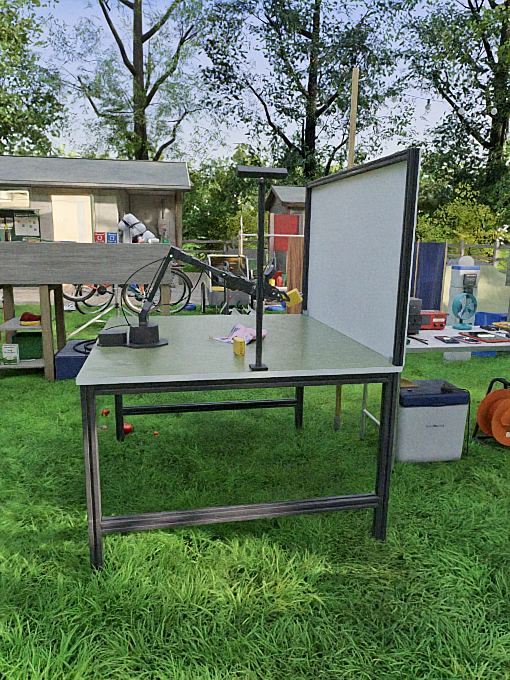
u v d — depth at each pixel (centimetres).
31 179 1092.2
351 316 233.0
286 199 1256.4
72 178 1124.2
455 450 278.2
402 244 177.1
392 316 192.2
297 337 234.0
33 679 136.1
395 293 189.3
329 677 140.2
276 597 167.7
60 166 1213.1
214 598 165.9
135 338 209.9
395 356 184.1
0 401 355.8
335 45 1565.1
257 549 194.6
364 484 246.4
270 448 287.5
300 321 277.8
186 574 178.6
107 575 178.5
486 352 524.0
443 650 149.9
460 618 160.9
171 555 191.1
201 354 197.9
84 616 156.5
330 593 172.9
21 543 190.8
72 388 382.1
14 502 220.2
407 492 240.1
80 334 607.0
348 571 184.0
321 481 246.0
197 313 760.2
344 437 301.9
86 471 170.5
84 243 396.4
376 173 203.0
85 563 185.4
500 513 219.1
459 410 272.9
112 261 402.8
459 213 1690.8
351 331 233.4
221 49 1777.0
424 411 269.3
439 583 177.5
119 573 176.9
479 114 1782.1
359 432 309.9
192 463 263.5
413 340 261.3
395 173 187.0
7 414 331.4
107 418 328.3
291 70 1780.2
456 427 275.0
